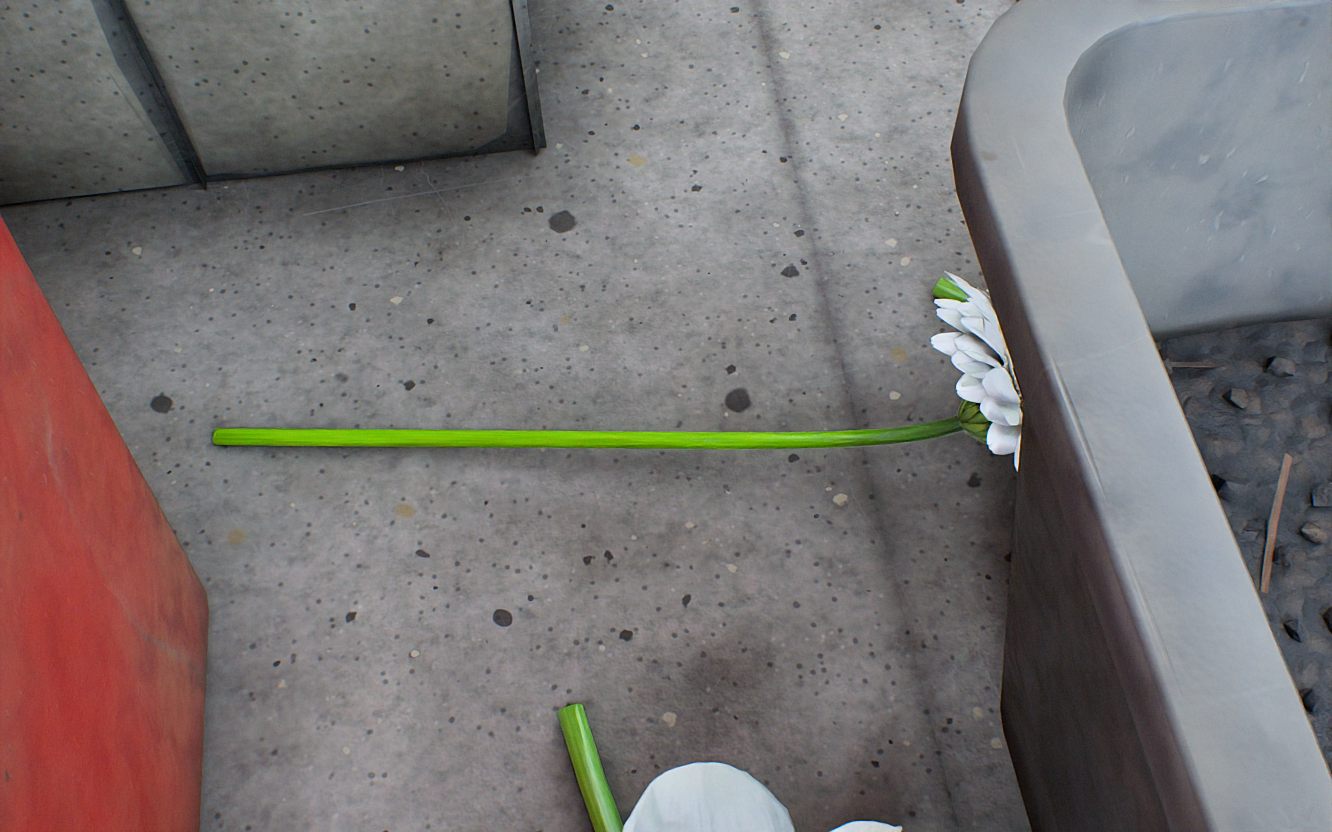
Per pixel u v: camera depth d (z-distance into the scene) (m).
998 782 0.433
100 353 0.530
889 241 0.554
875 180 0.572
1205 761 0.182
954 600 0.467
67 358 0.349
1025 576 0.350
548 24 0.627
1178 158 0.288
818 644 0.459
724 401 0.513
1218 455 0.311
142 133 0.546
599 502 0.490
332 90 0.538
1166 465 0.207
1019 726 0.405
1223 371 0.322
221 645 0.463
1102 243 0.230
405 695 0.452
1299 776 0.181
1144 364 0.217
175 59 0.516
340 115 0.550
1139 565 0.198
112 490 0.373
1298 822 0.178
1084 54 0.255
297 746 0.443
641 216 0.564
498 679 0.454
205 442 0.507
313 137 0.558
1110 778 0.300
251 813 0.432
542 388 0.518
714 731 0.443
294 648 0.462
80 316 0.540
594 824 0.422
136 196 0.574
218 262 0.554
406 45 0.524
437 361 0.525
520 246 0.556
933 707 0.446
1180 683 0.188
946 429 0.468
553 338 0.530
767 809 0.366
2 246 0.313
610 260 0.551
